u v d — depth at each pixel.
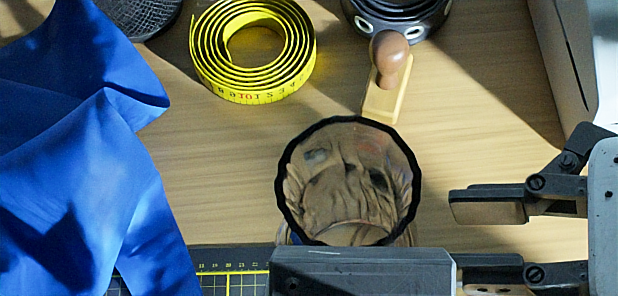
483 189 0.518
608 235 0.482
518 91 0.802
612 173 0.496
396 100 0.781
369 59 0.822
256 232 0.749
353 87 0.809
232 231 0.750
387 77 0.773
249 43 0.835
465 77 0.810
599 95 0.678
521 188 0.512
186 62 0.828
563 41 0.744
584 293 0.494
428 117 0.793
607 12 0.678
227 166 0.778
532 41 0.825
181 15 0.852
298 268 0.348
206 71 0.799
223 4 0.832
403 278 0.348
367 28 0.819
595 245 0.482
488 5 0.845
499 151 0.776
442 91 0.804
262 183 0.769
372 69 0.796
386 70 0.753
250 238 0.747
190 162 0.781
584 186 0.506
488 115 0.792
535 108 0.794
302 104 0.803
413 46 0.827
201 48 0.825
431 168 0.770
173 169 0.778
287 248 0.371
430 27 0.817
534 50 0.821
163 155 0.785
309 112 0.799
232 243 0.746
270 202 0.761
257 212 0.757
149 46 0.837
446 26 0.836
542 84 0.804
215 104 0.806
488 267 0.500
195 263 0.735
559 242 0.736
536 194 0.512
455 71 0.813
